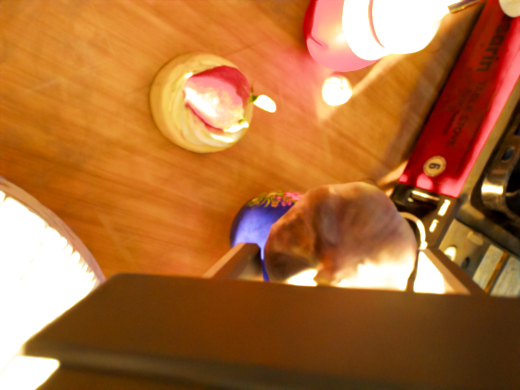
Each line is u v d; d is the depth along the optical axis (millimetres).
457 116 366
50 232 175
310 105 329
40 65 222
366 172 392
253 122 306
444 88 393
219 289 61
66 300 189
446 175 354
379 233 107
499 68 346
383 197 116
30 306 181
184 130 233
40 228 172
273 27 289
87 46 231
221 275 94
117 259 283
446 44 393
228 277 94
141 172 272
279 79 306
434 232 343
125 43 241
